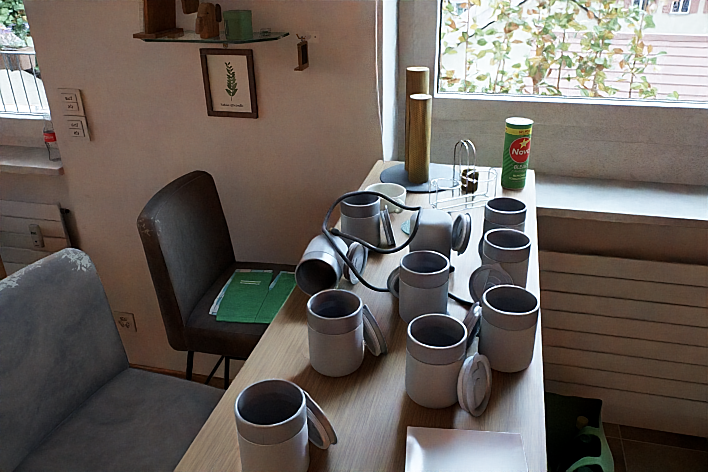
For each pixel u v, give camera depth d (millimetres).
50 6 1909
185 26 1828
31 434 1294
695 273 1862
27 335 1286
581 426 1885
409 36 1923
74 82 2007
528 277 1182
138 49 1898
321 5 1702
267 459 697
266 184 1995
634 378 2073
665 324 1960
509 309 955
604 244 1988
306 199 1983
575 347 2077
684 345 1976
